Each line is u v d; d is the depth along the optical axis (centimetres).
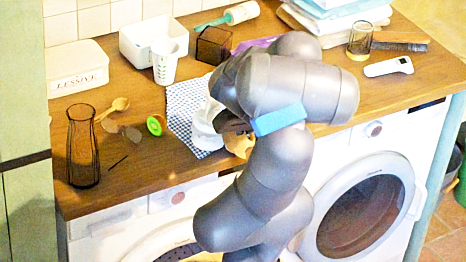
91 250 230.6
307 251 275.7
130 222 227.3
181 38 254.2
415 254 315.3
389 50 270.4
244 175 166.0
